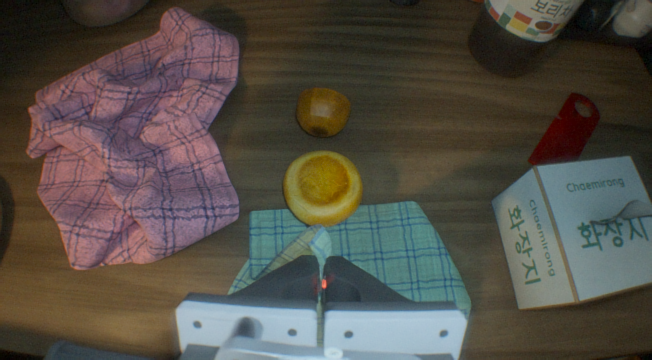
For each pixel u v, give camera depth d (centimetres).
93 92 35.0
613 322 28.8
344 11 45.4
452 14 45.6
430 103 39.1
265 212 33.7
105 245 29.6
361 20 44.6
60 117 32.2
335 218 29.6
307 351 8.2
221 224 31.5
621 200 25.1
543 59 42.6
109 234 29.7
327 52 42.1
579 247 23.6
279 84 40.1
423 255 31.2
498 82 40.7
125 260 30.1
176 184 33.5
